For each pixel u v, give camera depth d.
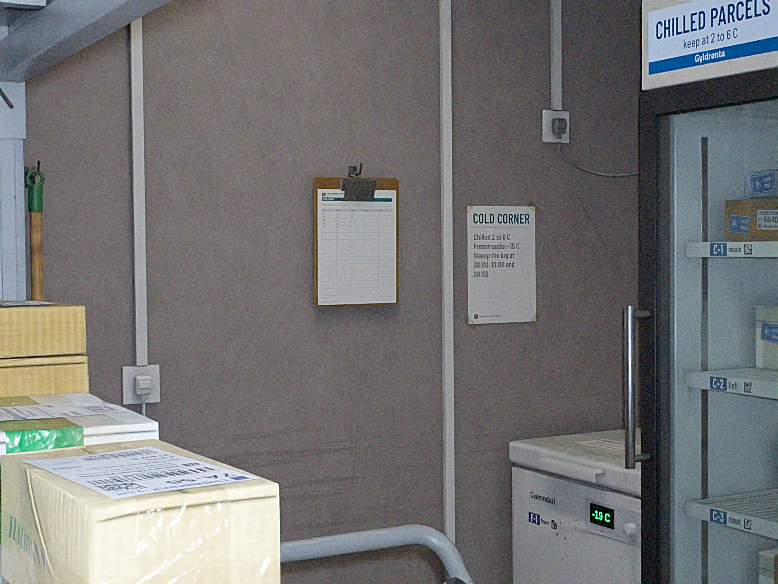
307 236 2.896
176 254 2.740
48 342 0.947
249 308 2.829
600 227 3.320
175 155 2.733
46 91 2.591
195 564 0.550
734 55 2.349
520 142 3.185
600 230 3.320
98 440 0.732
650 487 2.587
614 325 3.352
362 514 2.987
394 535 1.506
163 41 2.712
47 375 0.941
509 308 3.180
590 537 2.866
